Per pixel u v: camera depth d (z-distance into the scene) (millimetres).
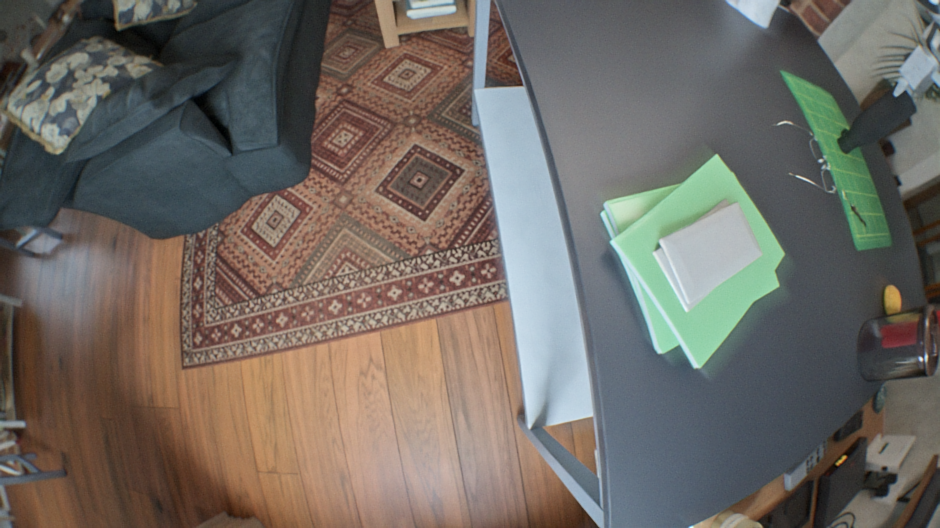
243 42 914
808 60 507
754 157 393
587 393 826
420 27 1339
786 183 384
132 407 971
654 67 430
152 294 1109
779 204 373
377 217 1186
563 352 854
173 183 889
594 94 408
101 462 866
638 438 299
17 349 955
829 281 342
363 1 1547
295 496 932
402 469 976
